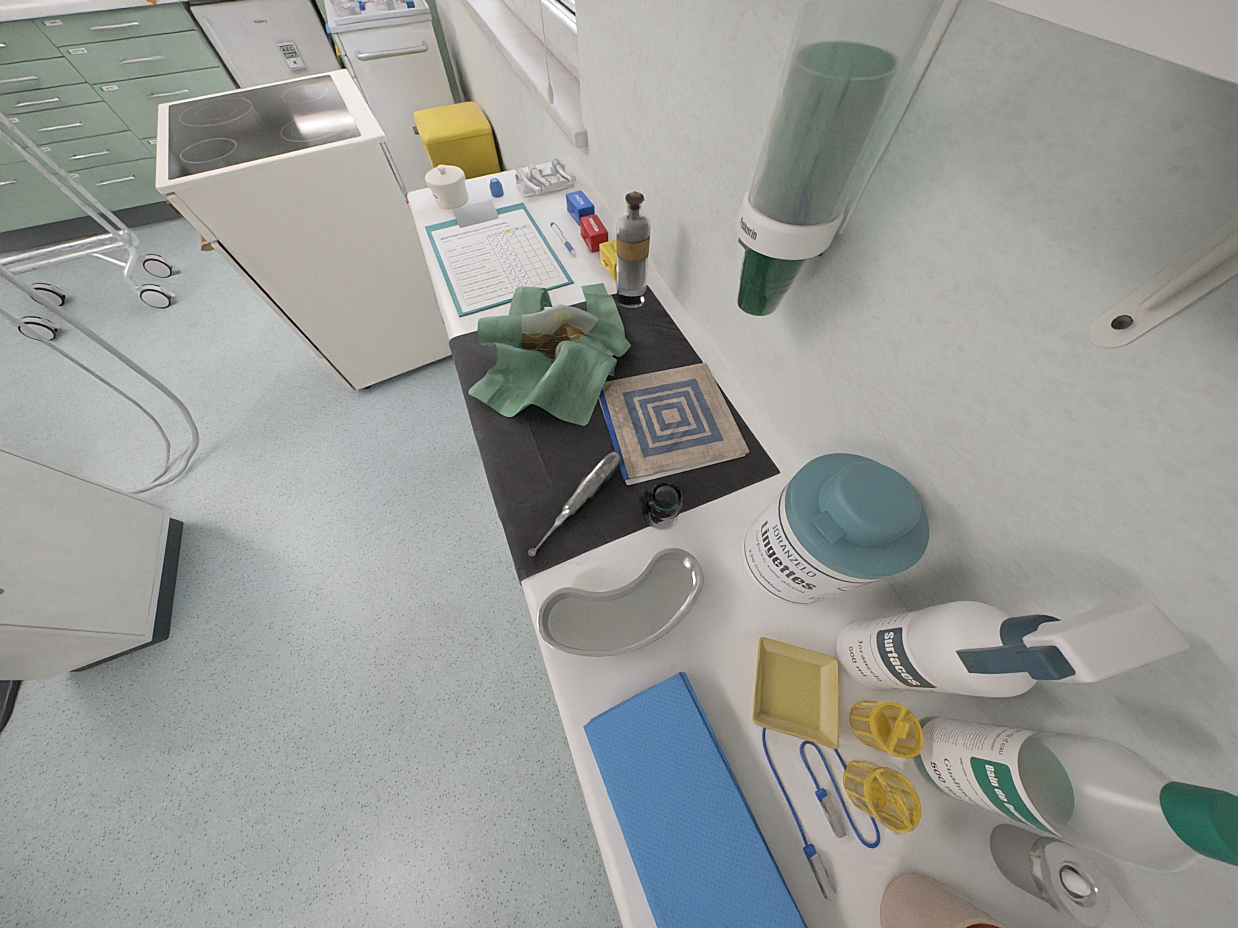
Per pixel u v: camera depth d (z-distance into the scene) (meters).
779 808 0.366
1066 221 0.229
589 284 0.736
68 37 1.776
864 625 0.398
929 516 0.382
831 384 0.440
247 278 1.213
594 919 0.947
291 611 1.299
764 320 0.508
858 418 0.421
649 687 0.415
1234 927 0.271
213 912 0.959
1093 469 0.256
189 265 2.210
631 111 0.634
